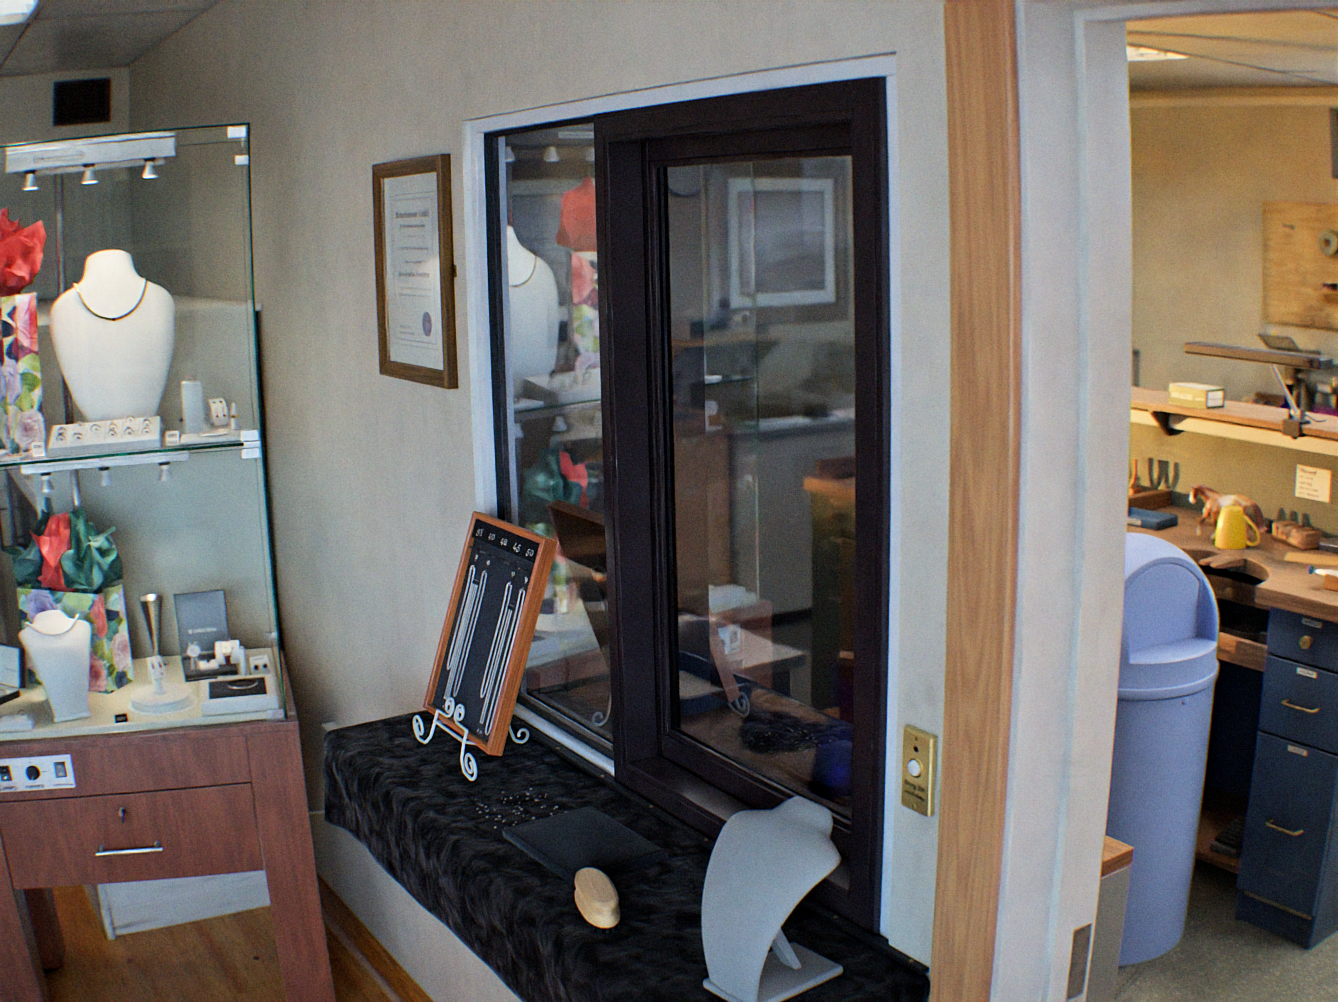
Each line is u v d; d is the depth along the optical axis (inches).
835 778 72.46
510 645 87.86
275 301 133.12
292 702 120.26
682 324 79.24
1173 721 125.25
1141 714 124.82
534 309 90.56
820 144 66.19
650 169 79.35
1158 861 128.13
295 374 129.96
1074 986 61.57
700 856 76.19
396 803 84.35
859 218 60.61
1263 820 132.26
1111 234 54.69
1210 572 153.82
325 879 145.61
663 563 83.60
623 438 81.24
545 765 89.72
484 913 73.63
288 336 130.61
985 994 58.61
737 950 59.77
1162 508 164.99
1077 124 52.82
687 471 80.73
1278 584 129.54
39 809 109.64
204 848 114.91
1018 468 54.13
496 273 94.63
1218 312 268.05
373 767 88.92
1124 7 49.69
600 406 84.88
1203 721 127.72
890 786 64.47
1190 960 129.76
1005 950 58.27
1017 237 52.31
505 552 90.86
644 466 82.28
